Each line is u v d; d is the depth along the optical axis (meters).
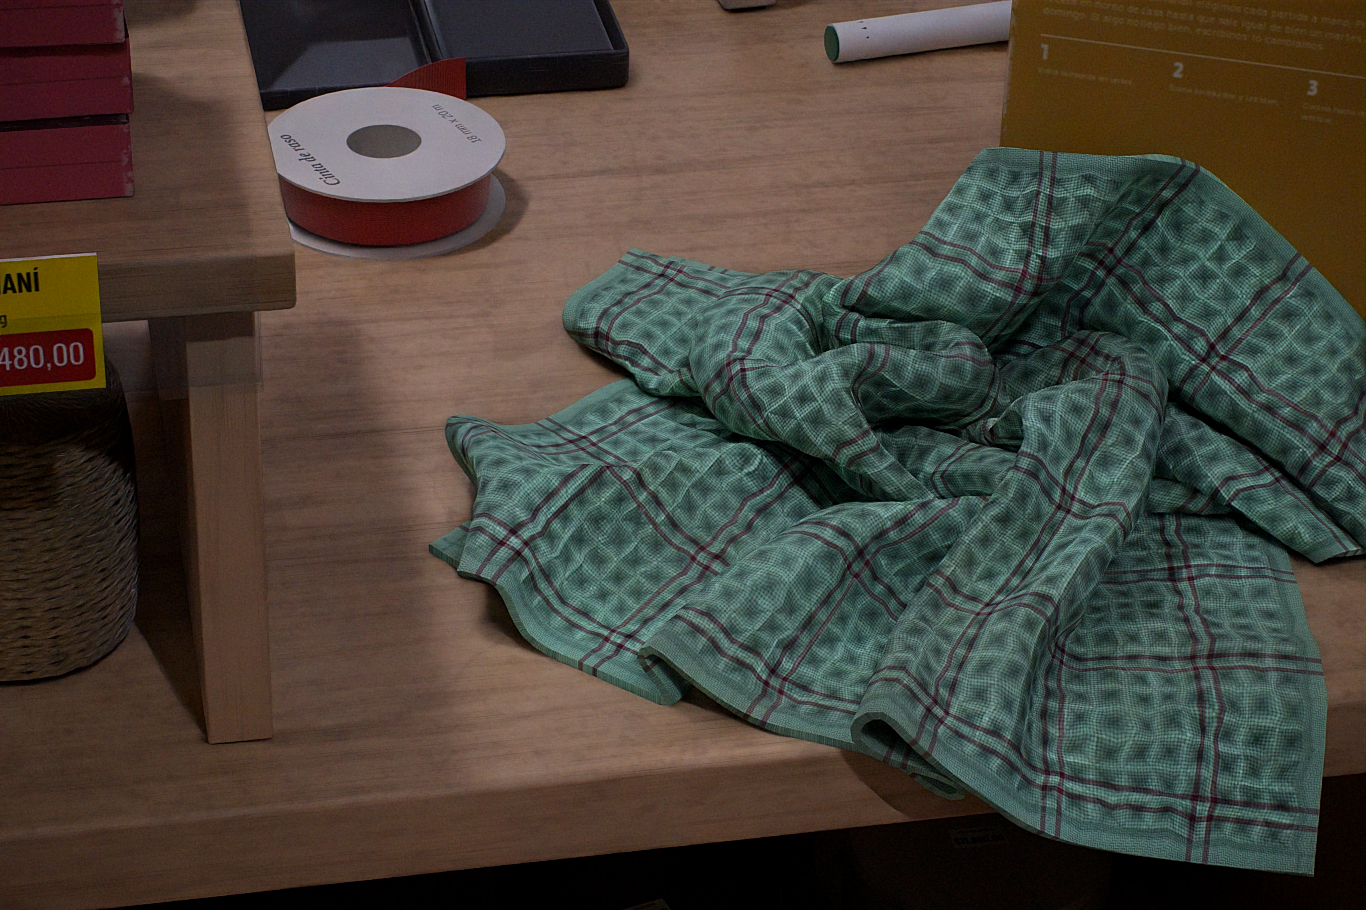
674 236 1.200
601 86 1.293
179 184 0.885
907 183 1.239
